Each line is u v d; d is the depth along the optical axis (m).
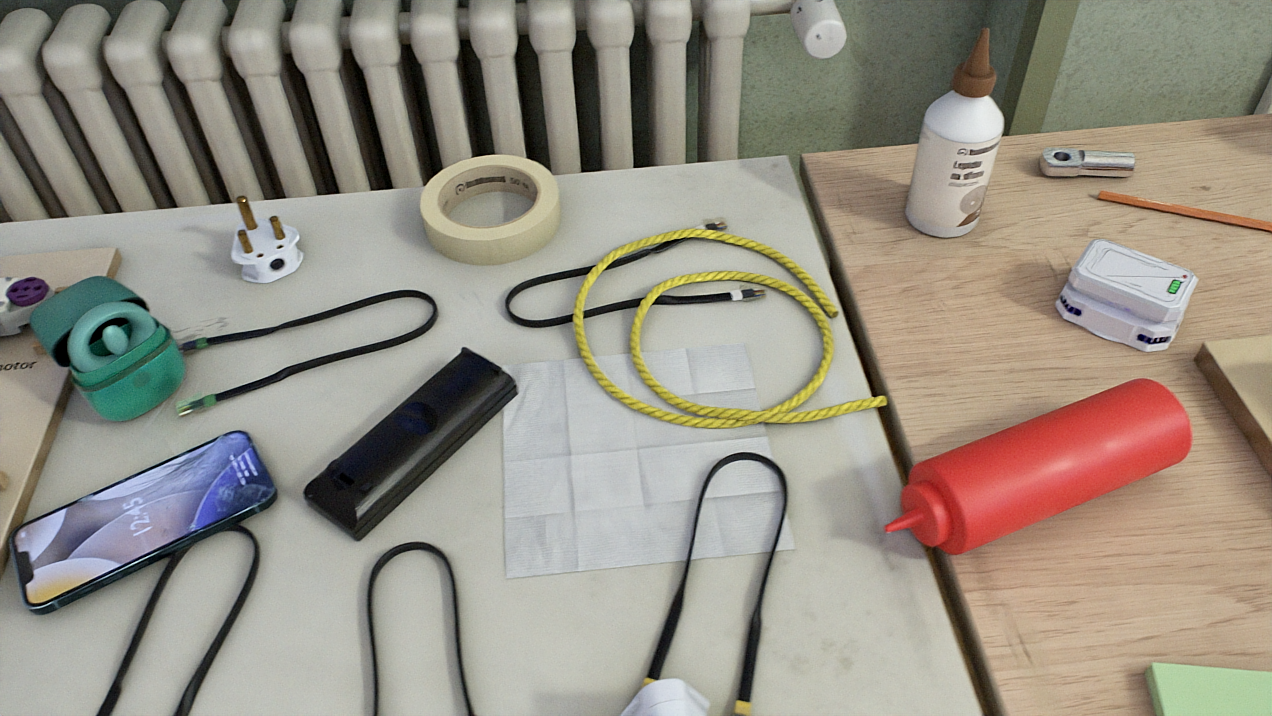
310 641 0.563
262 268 0.758
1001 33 1.163
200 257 0.793
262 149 1.179
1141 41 1.094
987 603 0.565
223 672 0.552
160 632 0.570
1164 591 0.567
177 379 0.686
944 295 0.736
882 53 1.233
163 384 0.677
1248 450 0.632
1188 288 0.678
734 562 0.589
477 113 1.238
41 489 0.642
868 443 0.645
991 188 0.819
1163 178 0.821
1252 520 0.597
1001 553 0.587
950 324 0.715
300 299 0.756
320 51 1.011
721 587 0.578
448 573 0.590
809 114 1.286
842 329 0.716
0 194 1.096
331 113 1.063
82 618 0.578
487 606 0.575
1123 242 0.769
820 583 0.578
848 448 0.643
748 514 0.610
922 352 0.698
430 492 0.630
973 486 0.555
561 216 0.813
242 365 0.711
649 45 1.134
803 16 1.022
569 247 0.786
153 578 0.595
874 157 0.853
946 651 0.547
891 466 0.632
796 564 0.587
